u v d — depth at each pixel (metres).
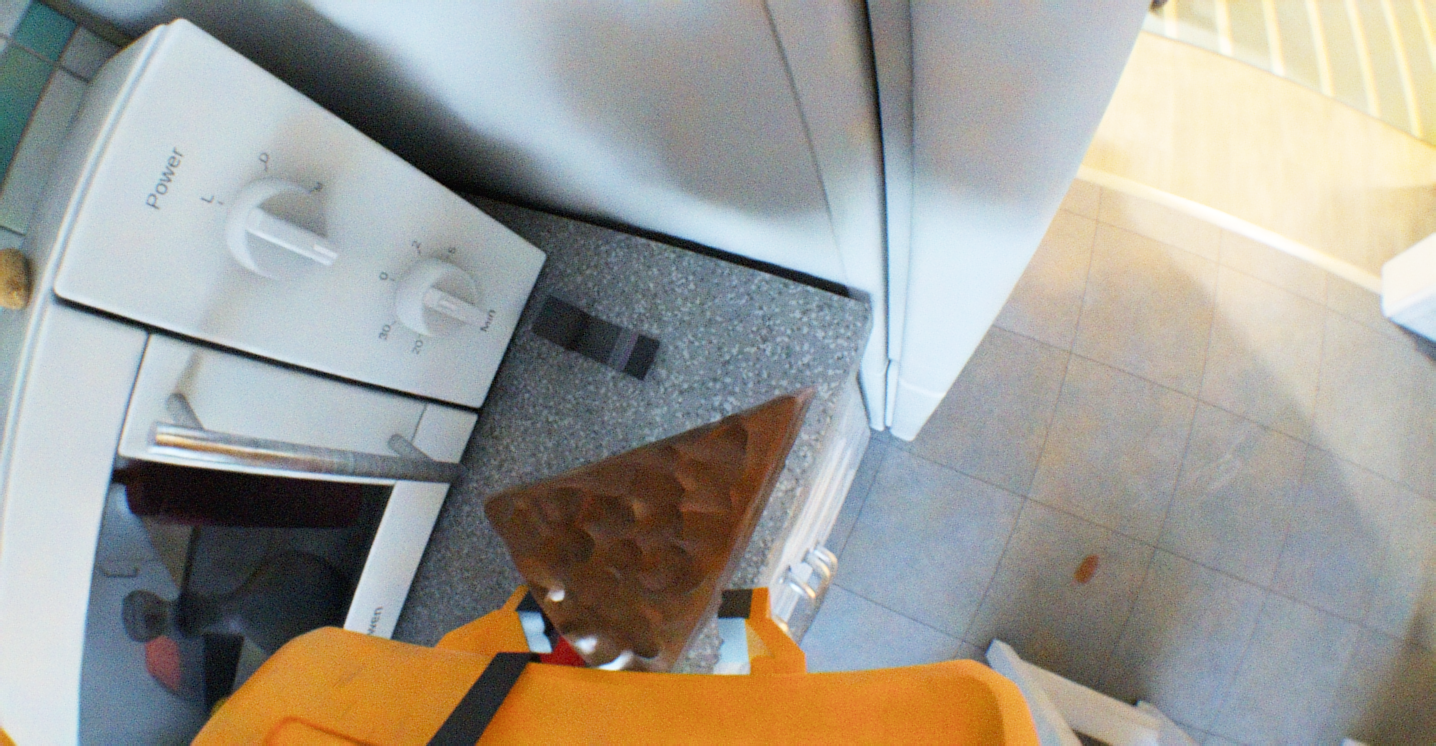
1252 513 0.631
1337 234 0.608
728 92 0.160
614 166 0.267
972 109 0.113
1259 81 0.746
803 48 0.124
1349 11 0.582
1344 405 0.553
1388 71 0.516
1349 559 0.474
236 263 0.200
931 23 0.097
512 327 0.357
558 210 0.406
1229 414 0.704
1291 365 0.642
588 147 0.256
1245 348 0.708
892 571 0.968
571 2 0.145
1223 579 0.632
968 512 0.931
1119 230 0.897
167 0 0.241
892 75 0.133
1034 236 0.152
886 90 0.141
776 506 0.273
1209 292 0.771
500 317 0.344
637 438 0.318
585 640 0.151
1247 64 0.765
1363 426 0.516
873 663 0.929
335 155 0.222
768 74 0.142
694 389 0.311
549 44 0.174
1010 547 0.873
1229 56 0.793
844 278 0.278
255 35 0.260
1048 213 0.137
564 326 0.333
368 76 0.269
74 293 0.147
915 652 0.899
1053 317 0.937
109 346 0.163
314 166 0.216
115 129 0.147
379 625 0.331
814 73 0.132
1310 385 0.609
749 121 0.172
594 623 0.149
